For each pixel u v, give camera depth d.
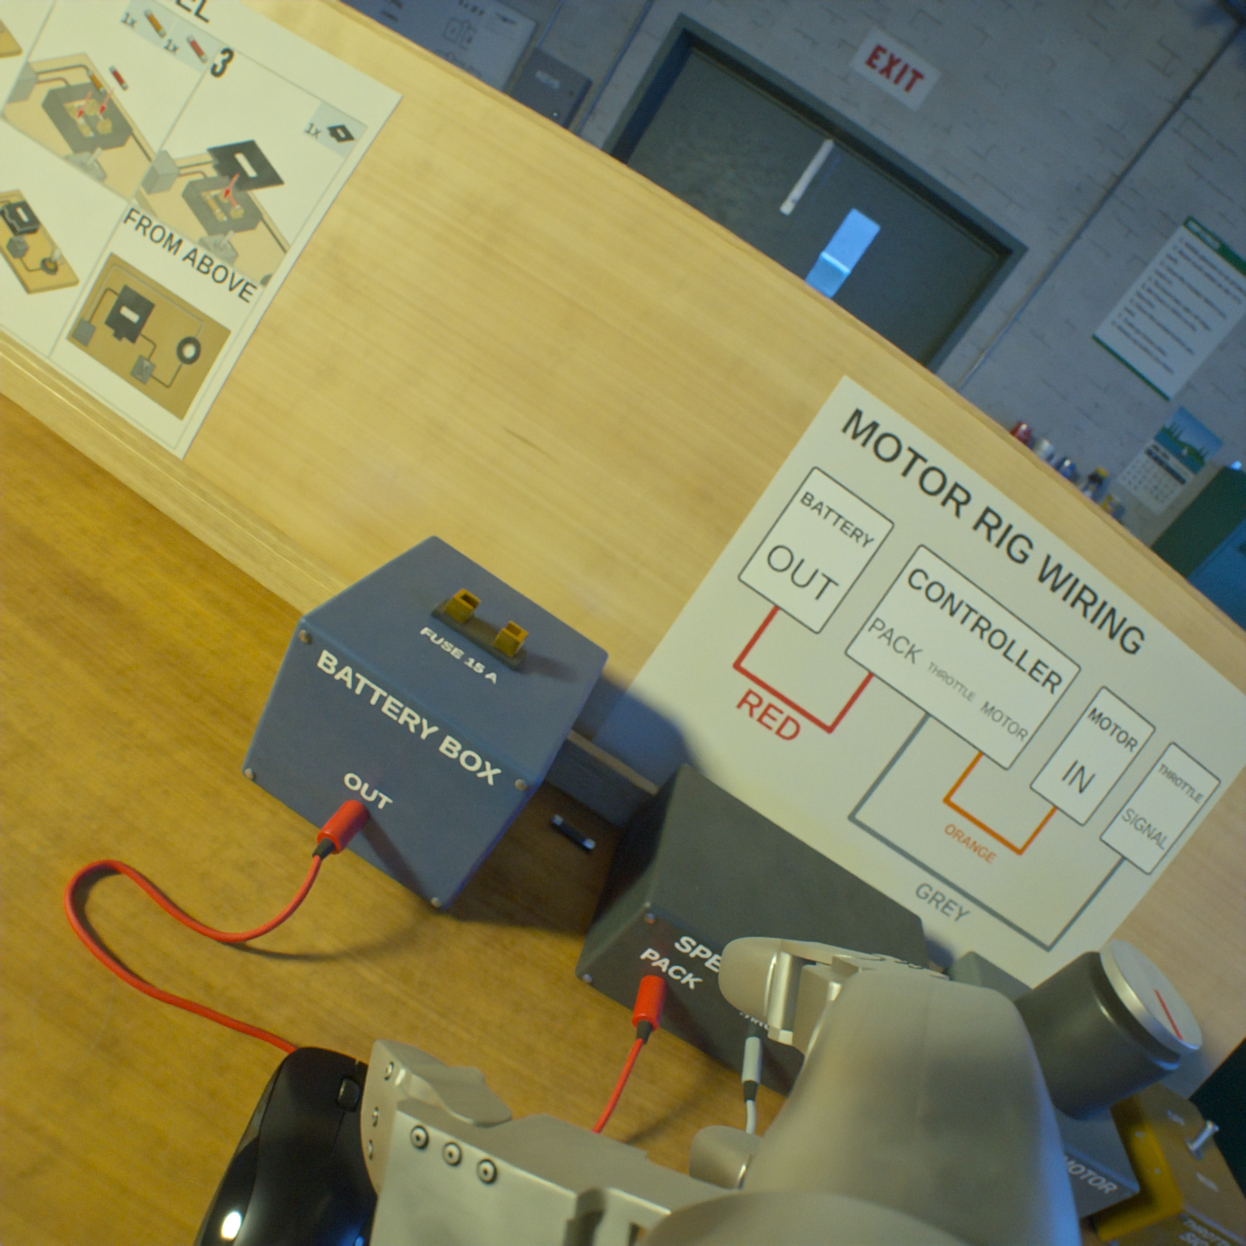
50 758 0.310
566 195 0.453
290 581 0.483
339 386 0.478
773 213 3.420
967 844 0.501
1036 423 3.279
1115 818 0.493
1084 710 0.483
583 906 0.429
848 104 2.935
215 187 0.461
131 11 0.445
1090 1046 0.368
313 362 0.476
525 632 0.376
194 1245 0.194
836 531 0.475
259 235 0.465
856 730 0.493
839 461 0.469
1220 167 2.690
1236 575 2.908
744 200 3.425
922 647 0.483
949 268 3.335
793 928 0.388
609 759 0.488
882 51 2.816
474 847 0.342
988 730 0.489
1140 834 0.494
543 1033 0.347
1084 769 0.489
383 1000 0.317
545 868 0.437
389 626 0.343
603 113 3.165
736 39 2.923
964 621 0.479
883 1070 0.089
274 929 0.314
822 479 0.471
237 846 0.335
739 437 0.470
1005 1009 0.108
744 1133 0.193
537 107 3.132
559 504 0.482
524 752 0.327
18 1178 0.198
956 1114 0.079
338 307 0.470
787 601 0.483
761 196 3.401
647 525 0.481
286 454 0.486
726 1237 0.054
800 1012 0.165
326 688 0.325
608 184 0.451
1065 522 0.466
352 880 0.357
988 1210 0.067
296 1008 0.291
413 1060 0.130
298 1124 0.227
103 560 0.422
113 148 0.460
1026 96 2.761
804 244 3.447
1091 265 2.958
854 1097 0.085
